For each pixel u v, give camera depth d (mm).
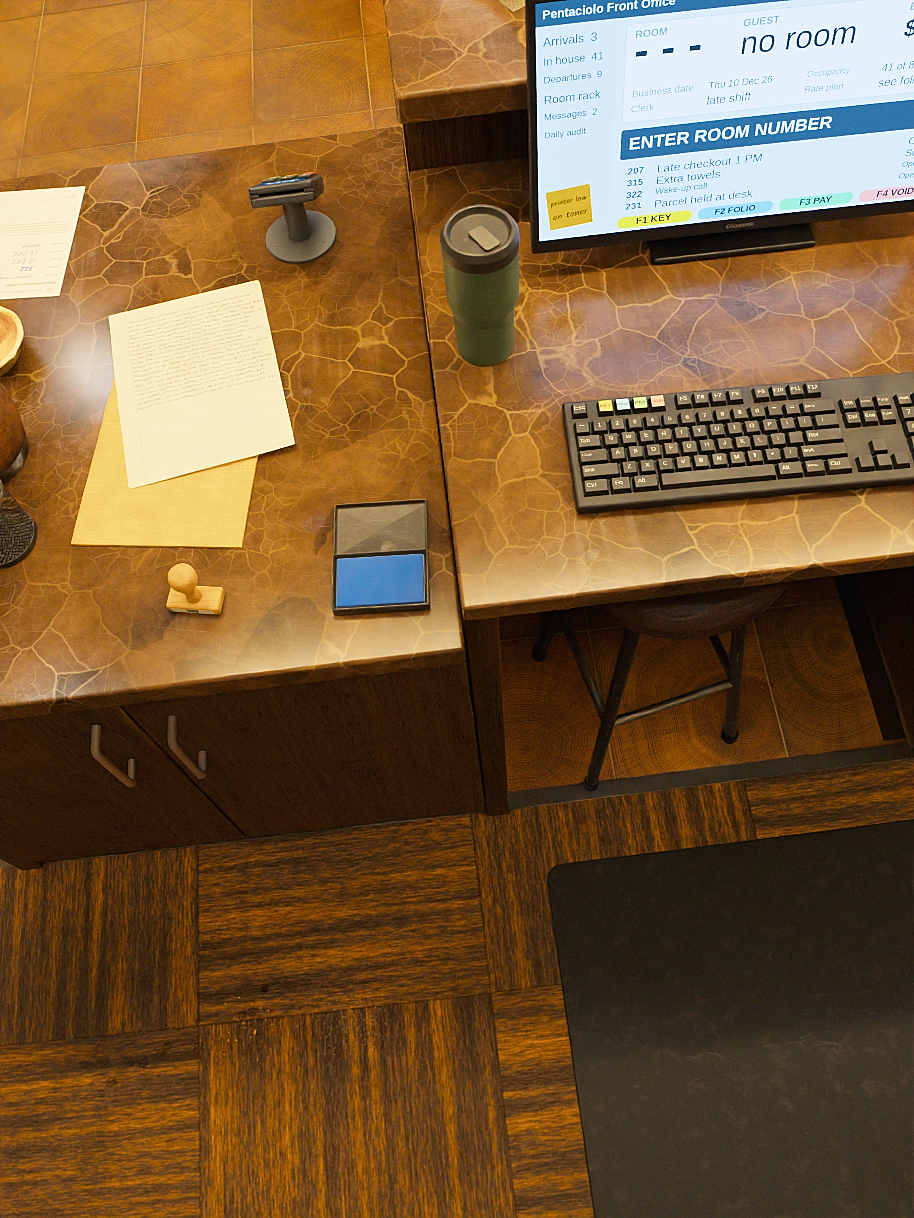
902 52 1050
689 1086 1649
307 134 2715
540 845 1843
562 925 1774
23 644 1180
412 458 1261
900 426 1101
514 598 1056
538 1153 1624
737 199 1177
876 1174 1574
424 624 1160
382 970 1764
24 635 1185
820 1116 1616
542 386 1173
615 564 1066
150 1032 1741
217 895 1838
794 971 1716
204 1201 1621
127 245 1455
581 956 1749
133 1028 1745
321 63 2844
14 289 1430
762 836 1825
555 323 1213
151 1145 1662
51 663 1167
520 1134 1638
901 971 1705
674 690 1958
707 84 1062
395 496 1238
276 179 1372
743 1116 1624
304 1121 1665
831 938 1736
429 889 1821
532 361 1190
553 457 1129
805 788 1859
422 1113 1660
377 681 1217
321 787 1550
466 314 1109
